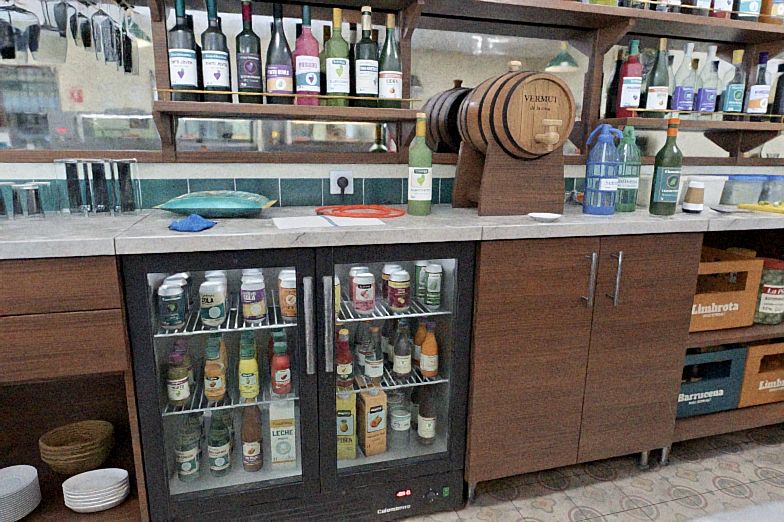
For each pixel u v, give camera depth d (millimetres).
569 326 1531
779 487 1741
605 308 1554
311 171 1753
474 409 1503
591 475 1796
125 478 1408
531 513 1605
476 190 1684
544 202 1608
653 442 1739
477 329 1445
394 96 1612
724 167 2245
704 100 1963
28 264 1096
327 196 1784
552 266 1467
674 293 1617
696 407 1913
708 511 1621
